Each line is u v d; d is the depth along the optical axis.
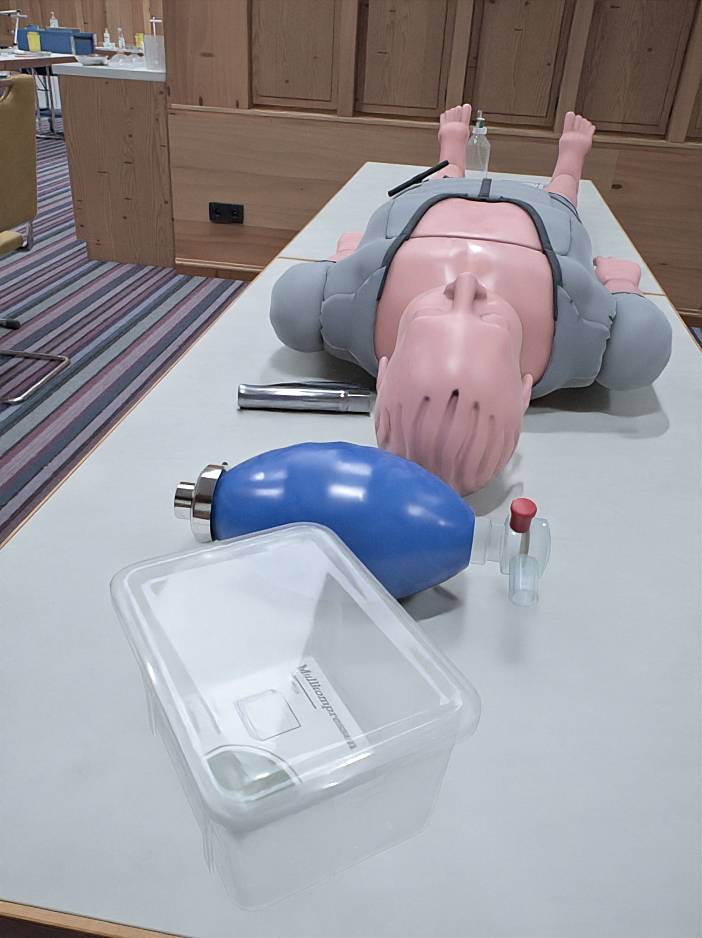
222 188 3.696
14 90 2.319
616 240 1.823
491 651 0.594
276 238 3.772
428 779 0.490
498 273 0.891
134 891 0.418
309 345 0.986
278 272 1.444
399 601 0.640
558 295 0.887
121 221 3.943
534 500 0.790
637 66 3.227
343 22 3.275
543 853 0.450
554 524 0.753
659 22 3.141
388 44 3.334
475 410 0.686
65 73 3.635
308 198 3.654
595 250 1.727
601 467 0.858
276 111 3.509
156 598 0.626
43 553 0.670
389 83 3.407
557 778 0.496
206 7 3.330
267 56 3.433
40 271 3.846
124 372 2.839
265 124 3.524
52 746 0.496
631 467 0.862
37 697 0.531
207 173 3.672
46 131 8.018
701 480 0.845
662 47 3.181
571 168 2.014
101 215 3.944
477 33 3.264
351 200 2.061
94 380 2.764
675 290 3.592
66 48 7.223
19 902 0.410
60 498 0.745
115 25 8.916
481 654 0.591
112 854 0.435
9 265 3.905
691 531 0.755
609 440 0.916
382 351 0.945
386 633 0.605
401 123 3.429
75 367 2.854
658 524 0.763
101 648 0.574
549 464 0.857
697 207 3.405
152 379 2.799
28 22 9.049
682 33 3.149
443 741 0.517
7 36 9.154
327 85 3.451
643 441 0.919
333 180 3.596
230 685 0.533
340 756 0.484
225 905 0.414
